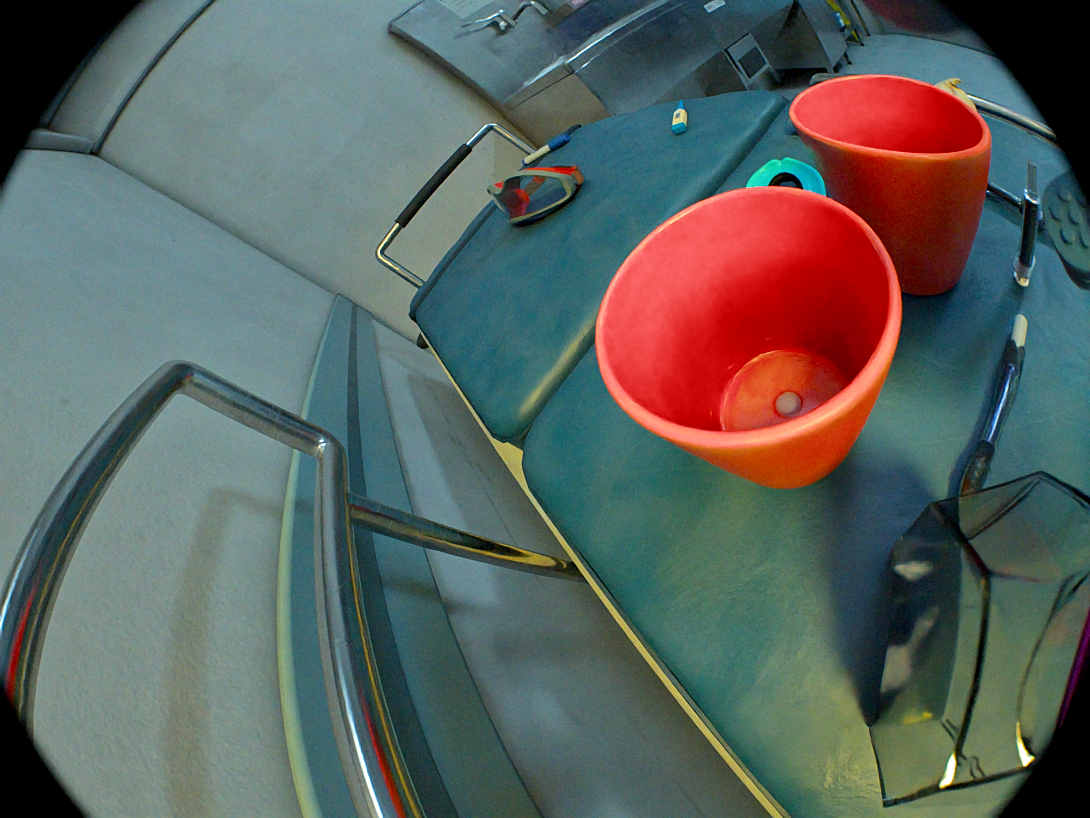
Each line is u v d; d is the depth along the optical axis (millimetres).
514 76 941
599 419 250
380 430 520
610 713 324
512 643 347
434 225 1230
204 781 65
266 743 113
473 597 377
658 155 345
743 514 160
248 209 865
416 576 313
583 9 809
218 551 194
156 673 91
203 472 233
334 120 840
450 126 1036
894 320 60
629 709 347
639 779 244
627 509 209
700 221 128
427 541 232
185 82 402
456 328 497
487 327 428
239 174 774
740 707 120
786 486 137
